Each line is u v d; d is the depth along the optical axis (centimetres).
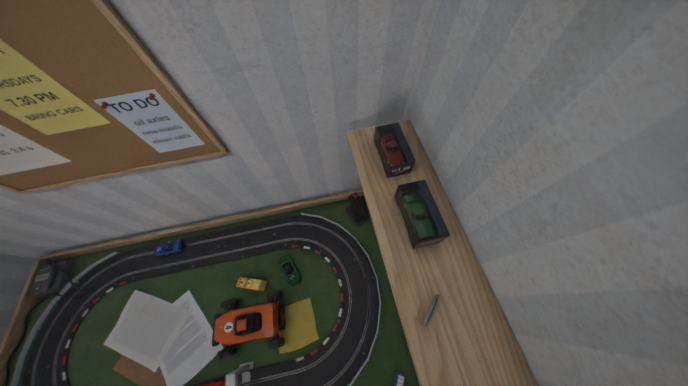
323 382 76.7
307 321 86.1
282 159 77.2
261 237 101.9
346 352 80.4
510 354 38.8
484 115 36.7
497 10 30.3
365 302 87.6
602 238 23.7
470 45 36.5
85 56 38.4
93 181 67.4
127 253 101.3
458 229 49.5
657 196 19.0
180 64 44.0
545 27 24.9
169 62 43.3
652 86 18.0
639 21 17.9
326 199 105.3
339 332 83.4
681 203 17.7
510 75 30.5
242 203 98.6
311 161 81.7
